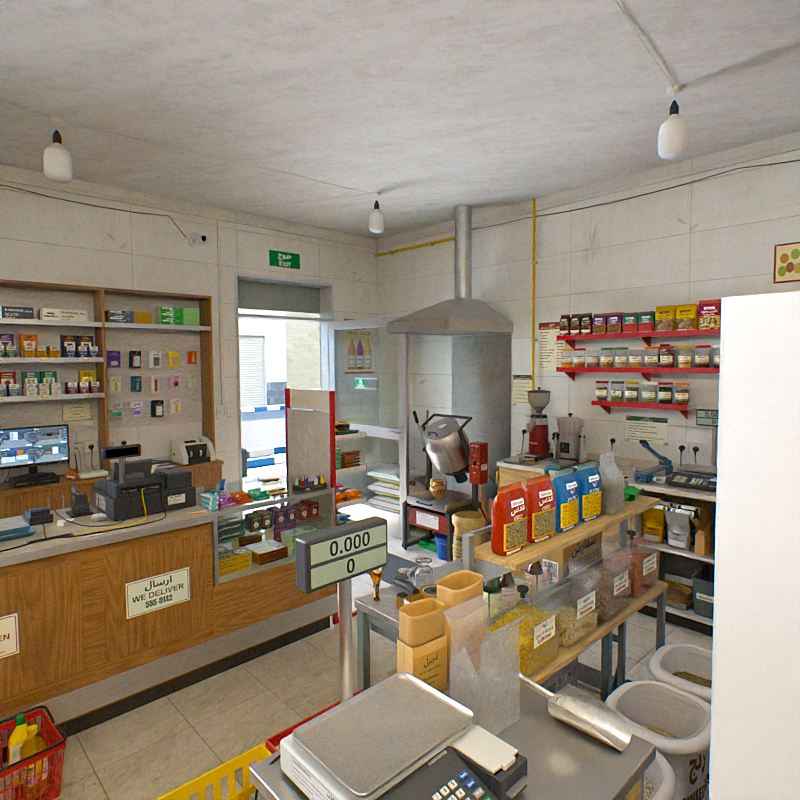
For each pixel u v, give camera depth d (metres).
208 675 2.888
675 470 3.849
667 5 2.094
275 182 4.125
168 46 2.342
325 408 3.488
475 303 4.732
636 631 3.355
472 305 4.659
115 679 2.537
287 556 3.282
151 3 2.061
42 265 3.899
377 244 6.065
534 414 4.449
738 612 0.870
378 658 3.070
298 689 2.786
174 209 4.499
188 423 4.669
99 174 3.923
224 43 2.323
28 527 2.546
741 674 0.871
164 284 4.490
